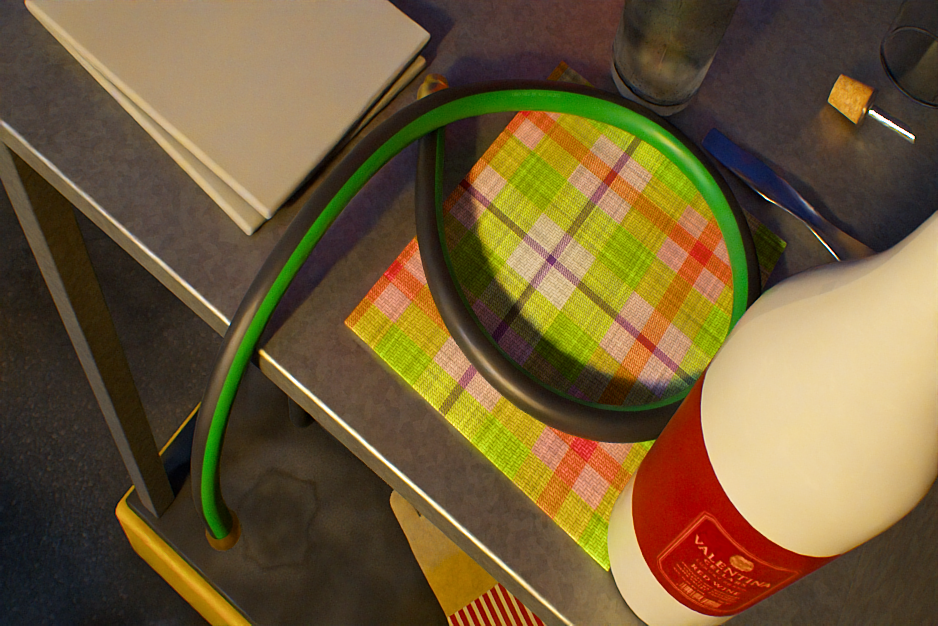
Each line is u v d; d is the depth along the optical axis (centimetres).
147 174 50.0
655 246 53.6
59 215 65.0
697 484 33.9
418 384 47.0
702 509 34.1
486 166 54.0
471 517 44.6
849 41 64.9
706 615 39.6
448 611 107.2
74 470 124.5
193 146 49.7
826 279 29.0
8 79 51.1
